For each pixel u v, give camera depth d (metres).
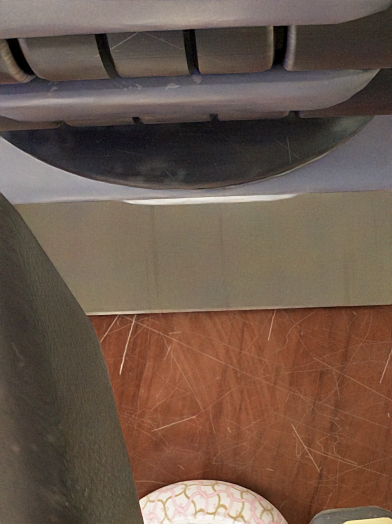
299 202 0.492
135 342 0.522
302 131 0.230
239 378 0.525
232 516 0.488
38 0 0.120
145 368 0.524
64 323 0.056
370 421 0.528
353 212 0.493
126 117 0.202
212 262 0.499
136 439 0.532
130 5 0.122
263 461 0.533
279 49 0.152
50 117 0.186
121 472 0.060
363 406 0.527
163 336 0.521
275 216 0.494
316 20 0.130
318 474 0.534
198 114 0.202
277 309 0.517
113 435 0.061
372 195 0.491
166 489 0.511
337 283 0.500
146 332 0.521
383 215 0.493
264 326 0.519
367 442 0.530
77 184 0.307
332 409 0.527
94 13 0.124
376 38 0.140
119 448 0.062
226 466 0.534
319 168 0.305
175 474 0.536
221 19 0.128
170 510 0.492
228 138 0.230
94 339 0.065
